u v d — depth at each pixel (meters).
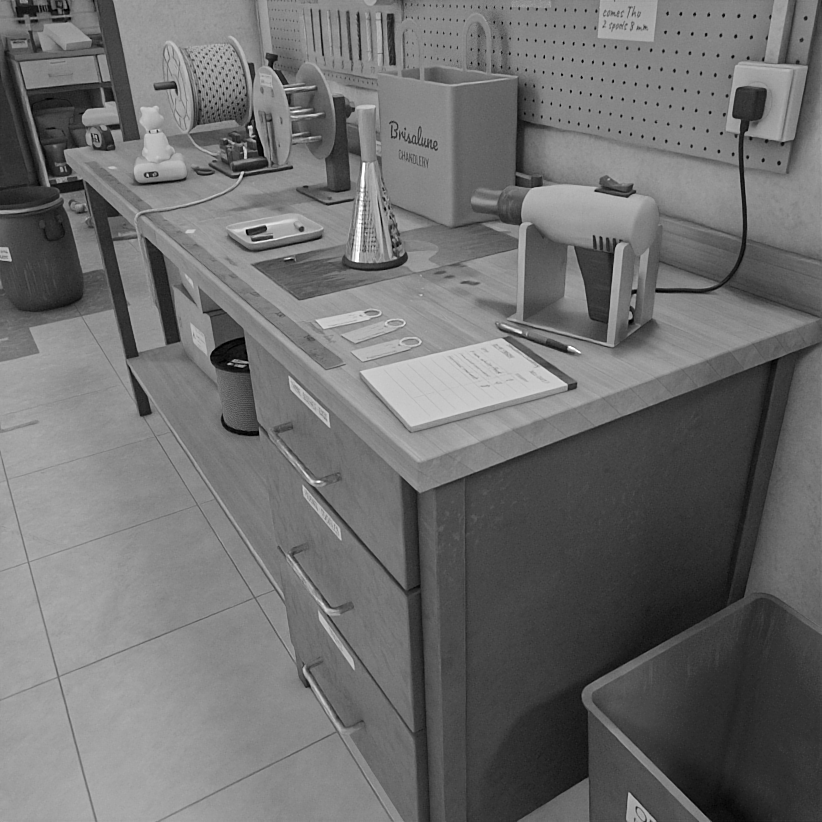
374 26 1.846
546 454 0.935
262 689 1.664
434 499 0.857
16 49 5.348
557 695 1.167
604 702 1.082
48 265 3.509
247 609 1.873
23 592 1.955
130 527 2.171
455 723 1.045
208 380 2.447
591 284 1.034
